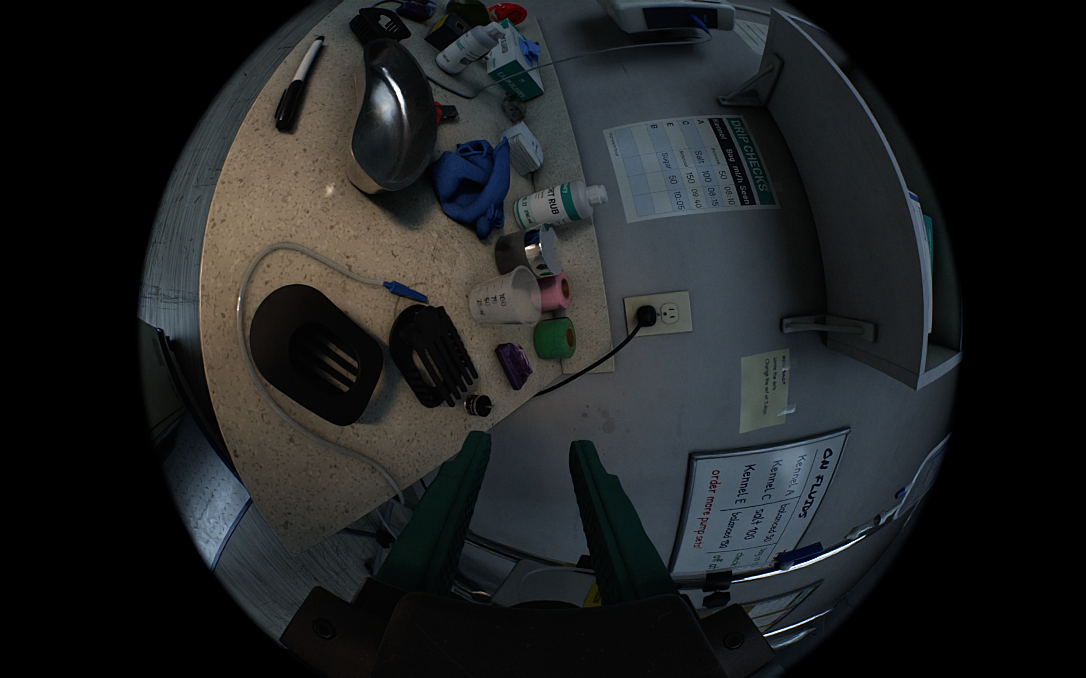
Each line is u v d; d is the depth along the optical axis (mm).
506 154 255
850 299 187
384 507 813
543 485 572
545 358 396
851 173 102
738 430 368
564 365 469
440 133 215
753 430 355
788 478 312
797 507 294
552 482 558
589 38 316
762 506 339
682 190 348
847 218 150
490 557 778
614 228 412
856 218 129
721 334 366
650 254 396
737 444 371
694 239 359
